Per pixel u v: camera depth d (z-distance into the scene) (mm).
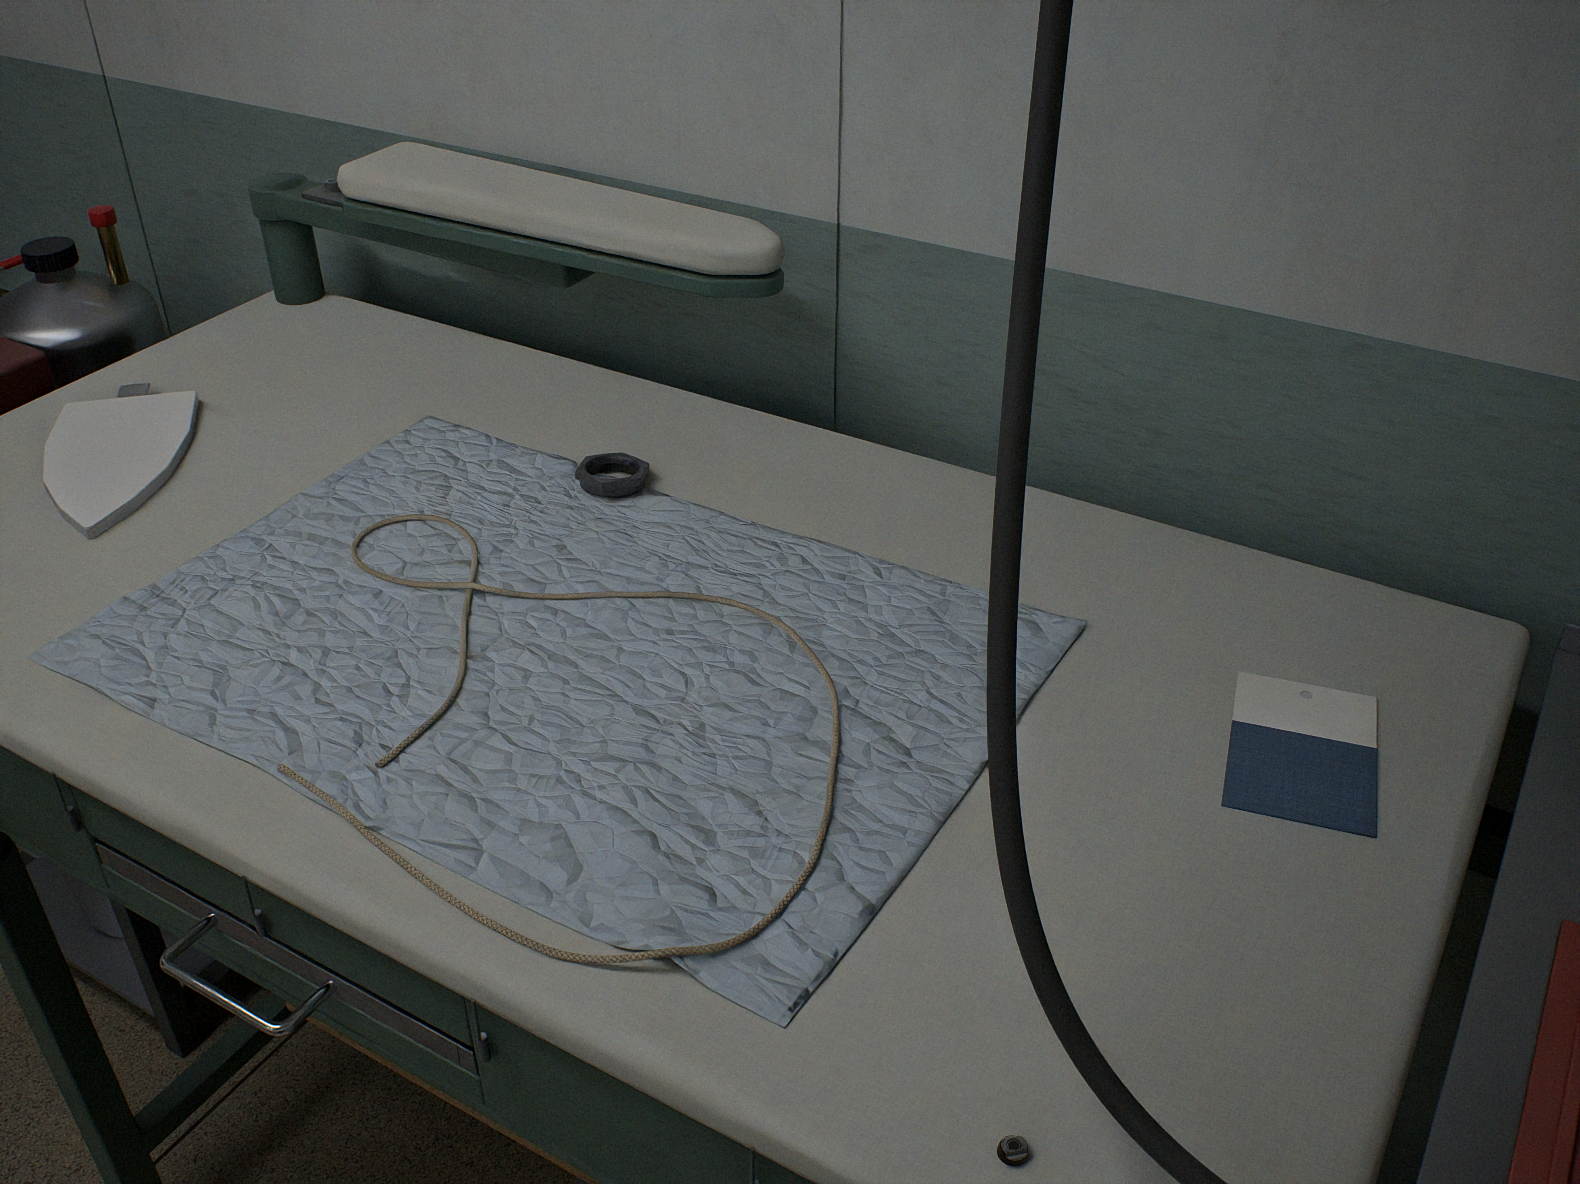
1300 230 977
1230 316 1033
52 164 1678
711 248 1096
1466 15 862
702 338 1299
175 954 851
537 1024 715
